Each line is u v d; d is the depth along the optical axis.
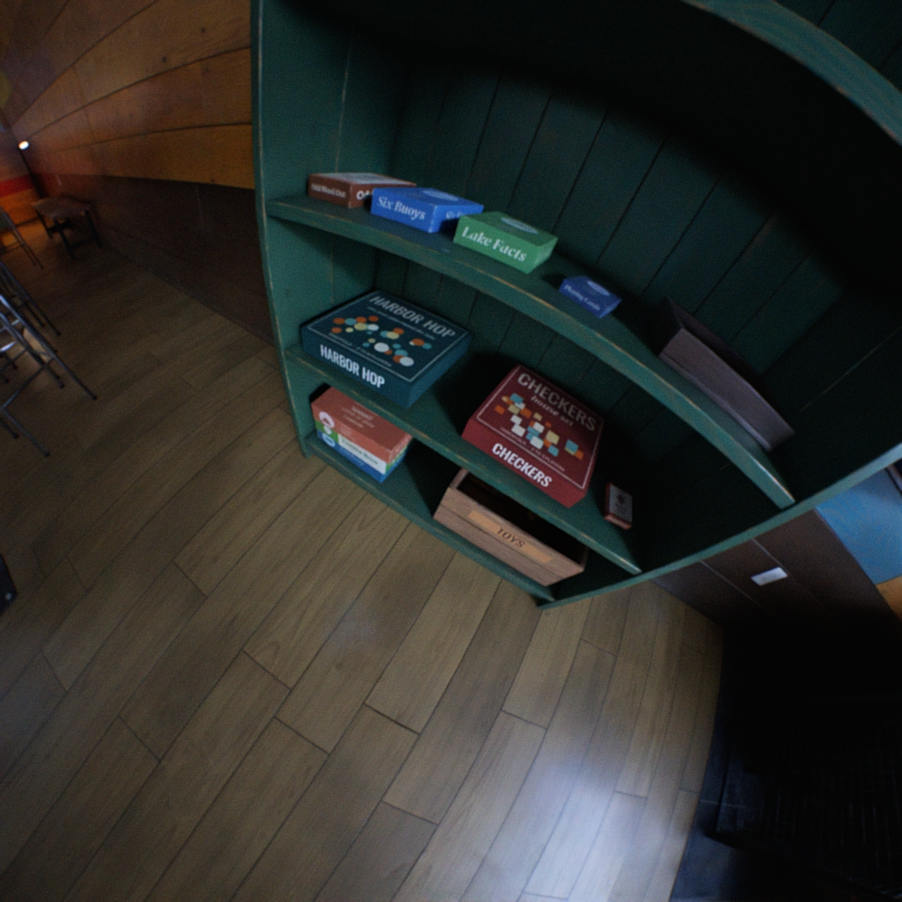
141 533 0.664
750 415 0.295
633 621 0.966
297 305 0.558
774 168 0.171
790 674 0.968
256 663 0.615
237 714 0.526
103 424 0.773
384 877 0.376
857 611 0.551
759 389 0.357
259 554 0.771
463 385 0.682
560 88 0.269
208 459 0.865
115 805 0.260
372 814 0.477
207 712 0.499
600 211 0.404
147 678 0.477
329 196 0.356
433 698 0.694
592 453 0.584
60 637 0.406
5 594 0.357
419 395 0.611
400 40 0.233
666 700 0.810
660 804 0.578
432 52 0.269
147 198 0.827
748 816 0.527
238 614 0.665
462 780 0.579
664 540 0.525
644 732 0.732
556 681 0.792
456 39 0.209
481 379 0.713
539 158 0.378
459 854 0.449
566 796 0.585
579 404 0.665
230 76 0.355
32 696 0.287
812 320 0.306
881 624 0.497
